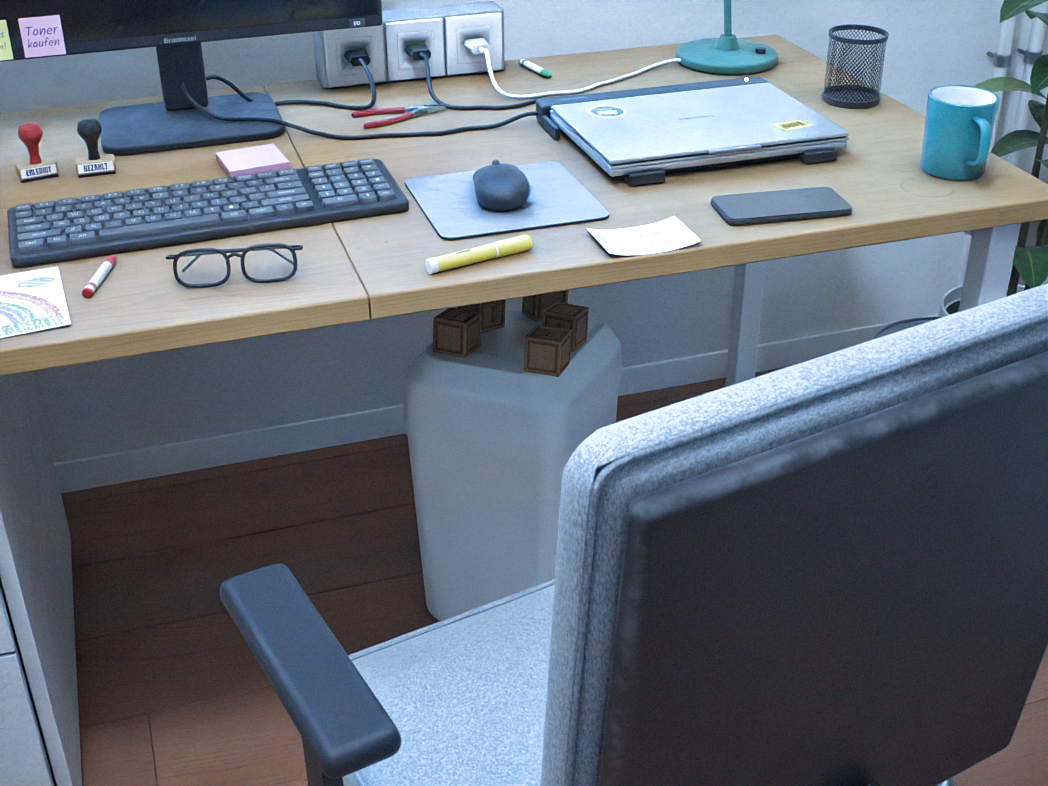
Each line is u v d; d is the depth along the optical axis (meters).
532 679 1.238
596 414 1.847
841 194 1.551
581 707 0.743
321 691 0.932
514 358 1.780
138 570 2.125
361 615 2.027
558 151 1.680
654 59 2.034
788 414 0.697
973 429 0.745
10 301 1.315
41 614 1.574
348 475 2.360
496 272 1.368
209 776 1.742
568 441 1.754
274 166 1.619
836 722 0.848
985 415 0.744
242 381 2.328
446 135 1.735
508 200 1.480
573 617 0.699
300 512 2.263
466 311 1.801
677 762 0.770
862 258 2.630
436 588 1.953
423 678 1.232
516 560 1.866
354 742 0.890
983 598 0.864
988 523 0.813
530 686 1.230
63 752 1.556
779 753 0.830
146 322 1.275
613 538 0.671
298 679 0.943
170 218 1.447
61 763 1.562
